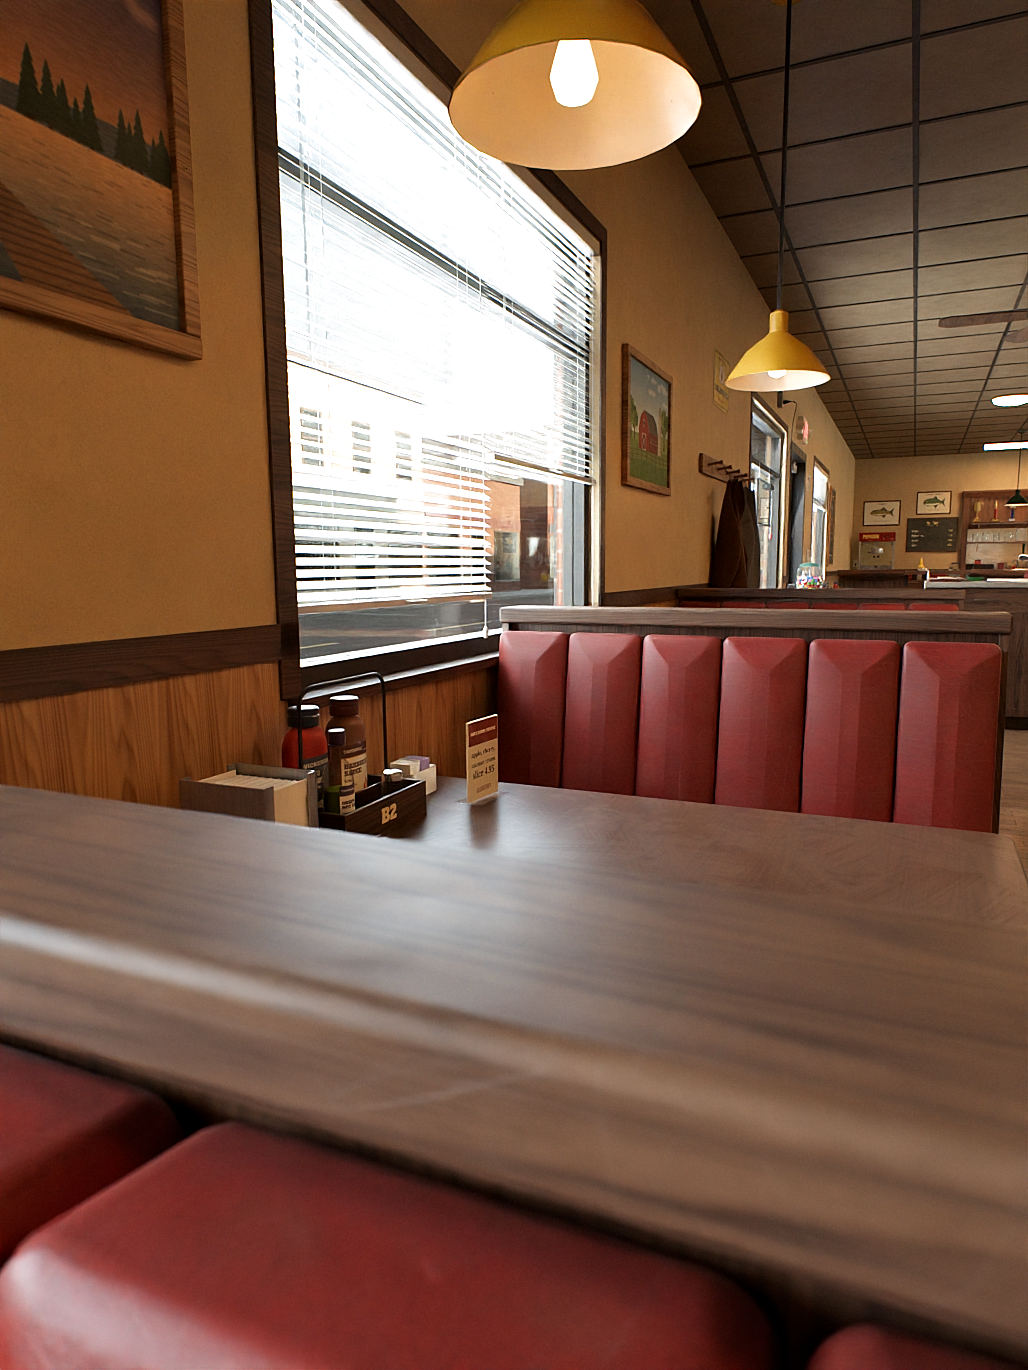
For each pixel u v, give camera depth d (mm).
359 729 1464
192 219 1225
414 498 1874
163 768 1259
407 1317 190
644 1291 202
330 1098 217
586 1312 195
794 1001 210
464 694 2102
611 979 221
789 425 7006
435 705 1976
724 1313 198
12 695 1033
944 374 7898
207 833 346
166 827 354
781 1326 219
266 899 276
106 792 1171
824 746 1857
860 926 253
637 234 3150
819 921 256
